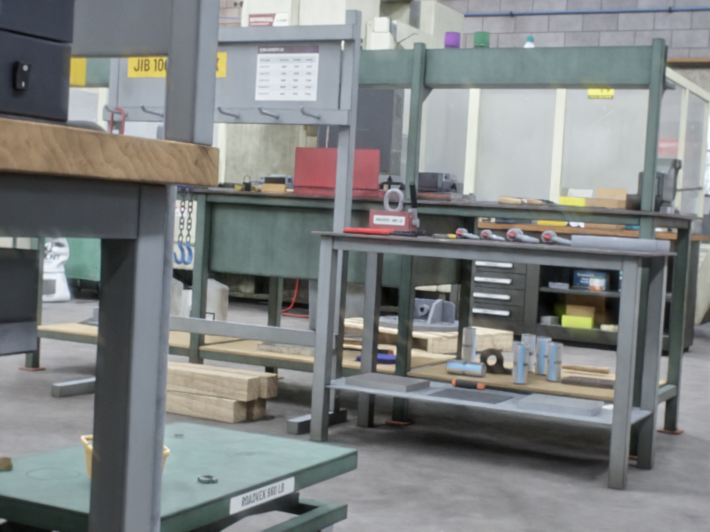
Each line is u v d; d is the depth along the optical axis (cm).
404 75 468.3
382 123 844.4
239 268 508.1
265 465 248.7
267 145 1206.0
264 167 1208.0
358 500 341.4
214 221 513.6
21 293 120.0
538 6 1362.6
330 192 489.9
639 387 425.1
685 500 365.0
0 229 106.5
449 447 428.0
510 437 454.7
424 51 462.9
